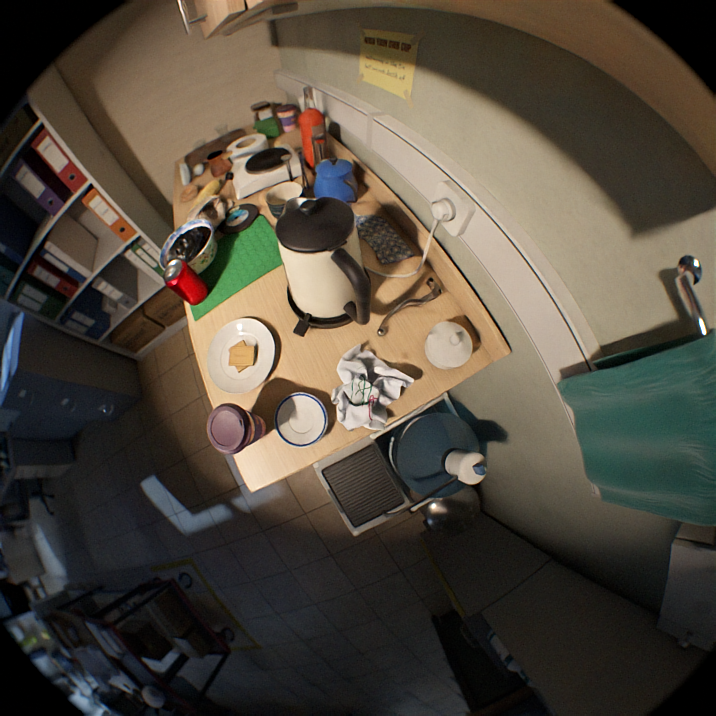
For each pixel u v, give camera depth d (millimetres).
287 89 540
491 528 923
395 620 1098
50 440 892
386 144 390
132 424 1281
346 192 532
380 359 504
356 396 449
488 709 272
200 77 360
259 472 450
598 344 262
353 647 1030
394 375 472
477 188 308
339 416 450
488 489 951
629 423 177
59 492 1042
